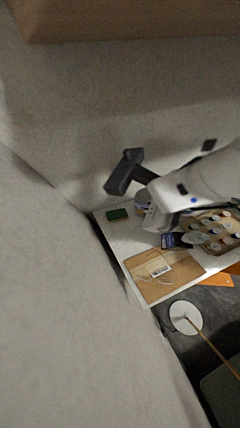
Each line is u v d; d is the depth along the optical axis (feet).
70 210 1.033
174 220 0.531
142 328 1.062
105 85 0.516
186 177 0.425
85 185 1.096
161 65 0.525
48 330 0.263
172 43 0.476
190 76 0.605
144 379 0.554
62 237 0.589
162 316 2.877
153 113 0.710
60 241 0.547
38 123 0.551
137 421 0.360
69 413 0.214
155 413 0.479
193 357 2.470
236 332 2.660
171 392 0.814
